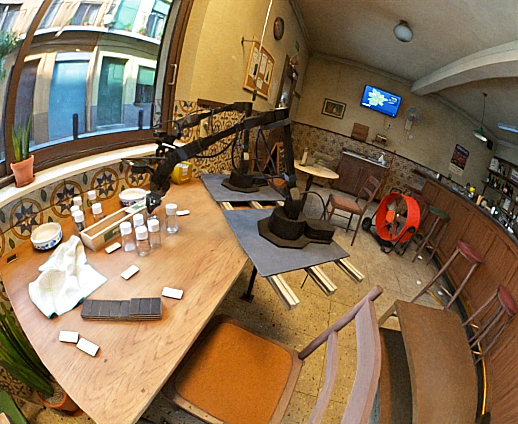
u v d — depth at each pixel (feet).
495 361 1.679
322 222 2.557
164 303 1.439
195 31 2.900
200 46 3.101
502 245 3.484
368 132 12.802
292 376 1.896
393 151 12.636
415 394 1.593
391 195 7.962
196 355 1.911
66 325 0.983
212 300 1.575
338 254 2.294
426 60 5.945
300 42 8.651
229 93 4.863
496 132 6.995
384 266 6.737
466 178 10.753
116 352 0.989
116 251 1.778
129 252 1.816
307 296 4.959
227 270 1.917
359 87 11.646
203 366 1.806
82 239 1.679
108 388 0.763
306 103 13.507
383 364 2.870
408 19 3.574
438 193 8.822
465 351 2.006
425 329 2.609
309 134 14.442
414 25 3.735
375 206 13.063
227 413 1.415
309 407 2.556
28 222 1.518
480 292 4.053
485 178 9.799
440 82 6.288
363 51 8.646
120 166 2.748
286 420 2.331
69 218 1.999
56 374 0.643
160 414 2.057
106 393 0.729
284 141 1.931
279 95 8.648
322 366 3.307
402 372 2.668
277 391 1.694
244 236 2.265
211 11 2.739
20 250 1.293
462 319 4.455
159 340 1.167
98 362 0.879
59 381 0.616
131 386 0.836
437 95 9.311
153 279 1.615
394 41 5.925
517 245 2.577
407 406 1.983
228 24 3.401
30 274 1.154
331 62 11.511
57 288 1.175
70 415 1.229
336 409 2.506
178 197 3.054
